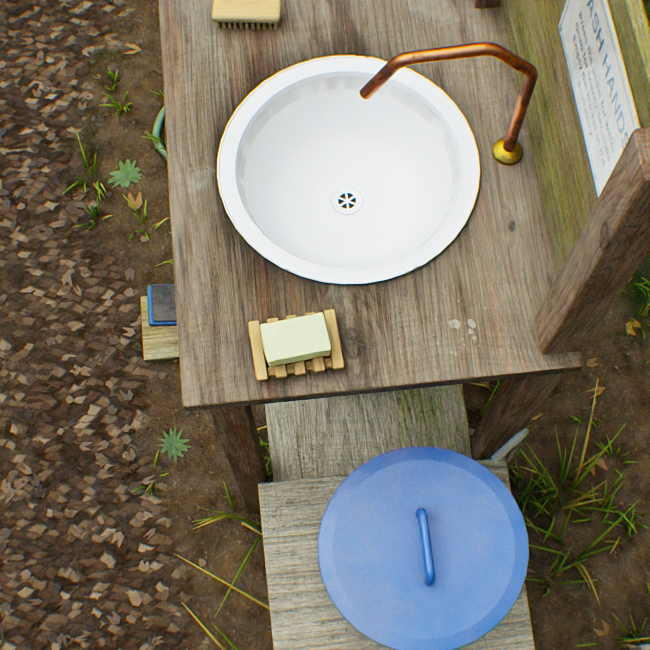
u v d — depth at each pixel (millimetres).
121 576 2049
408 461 1451
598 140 1063
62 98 2390
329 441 1885
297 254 1396
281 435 1888
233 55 1431
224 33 1442
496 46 1149
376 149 1492
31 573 2049
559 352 1294
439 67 1427
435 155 1438
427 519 1393
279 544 1692
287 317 1293
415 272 1330
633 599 2038
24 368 2183
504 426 1630
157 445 2133
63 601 2032
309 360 1292
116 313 2223
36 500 2096
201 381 1283
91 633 2013
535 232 1349
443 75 1423
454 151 1404
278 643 1642
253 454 1626
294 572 1678
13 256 2264
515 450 2135
